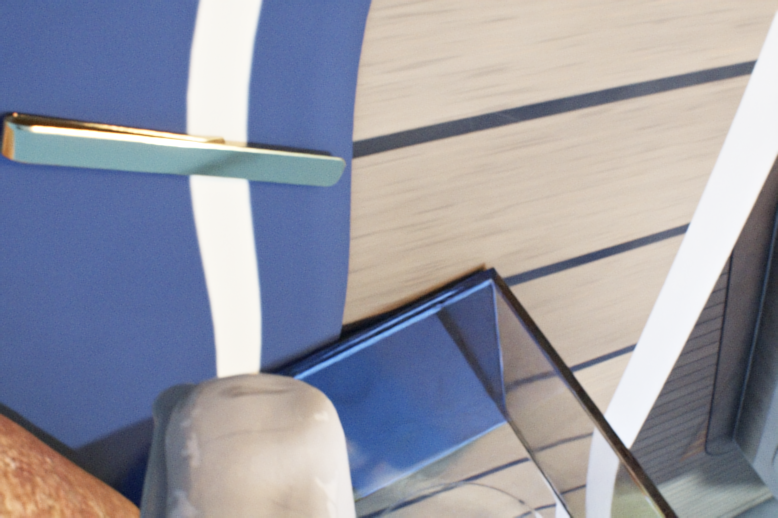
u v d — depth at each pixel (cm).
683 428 214.8
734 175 22.5
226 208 15.0
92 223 14.0
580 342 24.3
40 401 16.6
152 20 11.9
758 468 229.3
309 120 14.4
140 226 14.5
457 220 18.1
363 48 13.9
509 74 15.7
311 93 14.0
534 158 17.7
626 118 18.0
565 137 17.6
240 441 5.3
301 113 14.2
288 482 5.1
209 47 12.6
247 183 14.8
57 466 15.0
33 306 14.7
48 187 13.1
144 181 13.8
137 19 11.7
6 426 14.7
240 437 5.3
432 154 16.4
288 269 16.8
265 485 5.1
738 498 297.2
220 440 5.3
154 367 17.2
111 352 16.4
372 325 19.5
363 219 16.9
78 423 17.5
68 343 15.7
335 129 14.7
